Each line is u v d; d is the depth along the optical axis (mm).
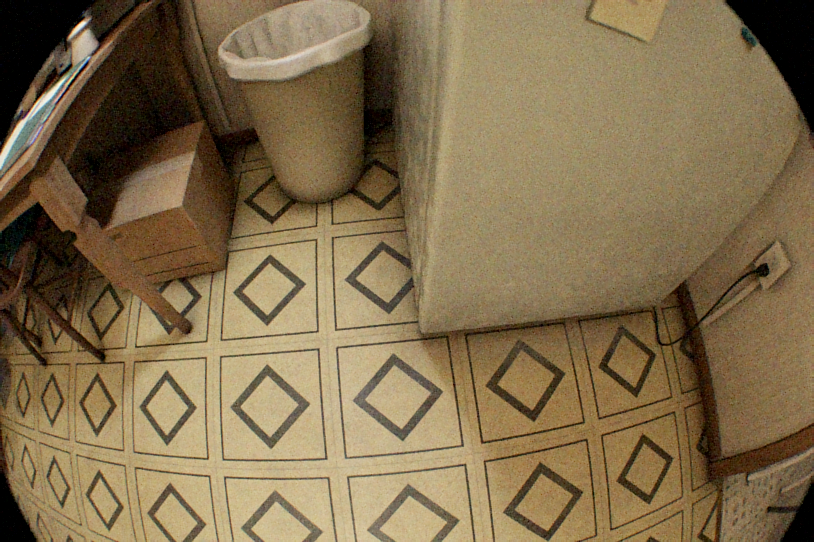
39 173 315
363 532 784
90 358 911
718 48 215
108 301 987
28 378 853
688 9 183
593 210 528
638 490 807
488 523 794
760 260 595
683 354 951
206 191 906
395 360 943
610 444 860
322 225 1086
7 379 806
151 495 775
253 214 1102
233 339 954
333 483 828
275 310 986
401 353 950
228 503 792
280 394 904
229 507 788
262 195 1130
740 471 646
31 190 331
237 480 817
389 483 832
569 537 771
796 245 466
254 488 812
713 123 337
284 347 950
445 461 853
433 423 887
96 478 765
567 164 435
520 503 812
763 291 623
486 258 631
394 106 998
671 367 936
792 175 419
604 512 791
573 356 951
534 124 374
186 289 1006
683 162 419
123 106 885
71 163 983
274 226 1085
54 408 829
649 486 809
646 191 486
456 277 680
